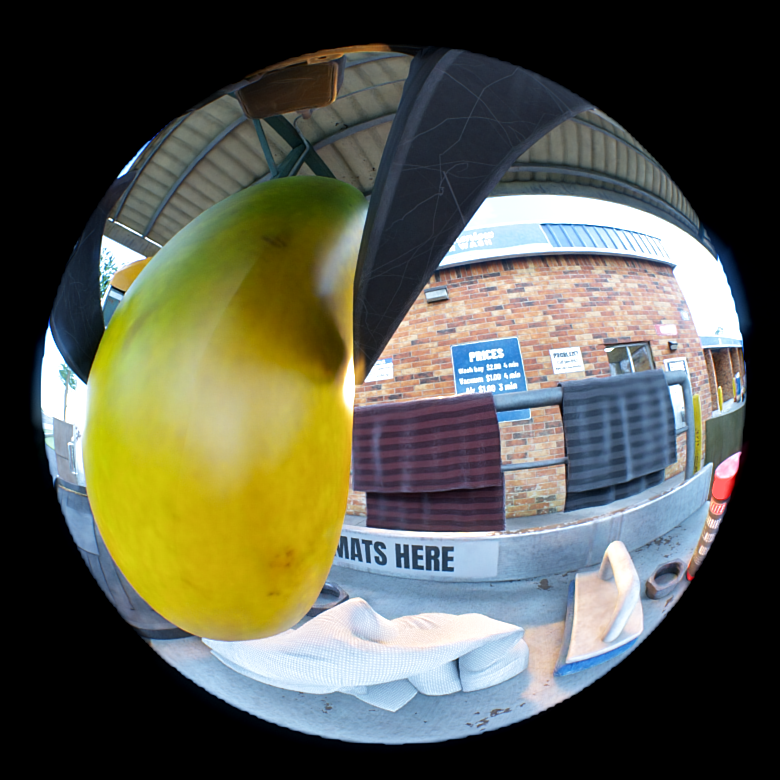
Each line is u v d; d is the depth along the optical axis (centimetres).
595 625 5.3
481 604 15.5
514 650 6.9
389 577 22.9
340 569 24.7
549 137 65.8
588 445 40.8
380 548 24.1
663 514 11.9
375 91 52.6
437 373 292.0
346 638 6.5
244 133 61.2
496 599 15.7
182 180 70.3
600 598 7.8
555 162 87.7
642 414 35.4
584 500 42.4
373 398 316.9
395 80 42.2
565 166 86.6
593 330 226.4
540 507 218.9
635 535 13.4
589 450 40.5
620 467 35.8
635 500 151.0
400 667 5.2
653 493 139.6
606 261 223.3
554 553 17.4
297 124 70.4
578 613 7.7
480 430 50.3
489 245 277.6
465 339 286.6
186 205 100.1
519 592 15.8
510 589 16.8
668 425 31.4
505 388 259.0
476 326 284.2
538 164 95.1
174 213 100.2
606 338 218.0
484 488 52.8
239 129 55.1
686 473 25.6
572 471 40.9
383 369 319.0
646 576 7.1
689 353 146.6
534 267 266.6
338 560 25.6
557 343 243.4
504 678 5.0
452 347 290.5
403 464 56.0
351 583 21.4
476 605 15.5
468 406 52.2
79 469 12.9
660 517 12.1
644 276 192.2
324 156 104.0
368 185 135.8
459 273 305.1
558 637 7.4
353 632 7.6
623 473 34.8
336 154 105.3
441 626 9.8
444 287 291.5
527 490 228.9
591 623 5.8
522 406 49.3
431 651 6.1
